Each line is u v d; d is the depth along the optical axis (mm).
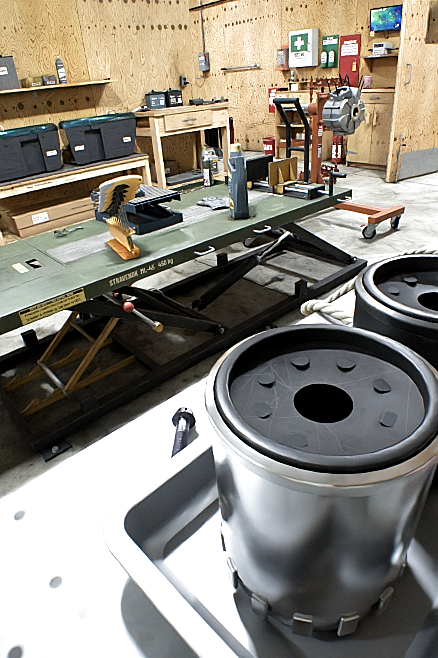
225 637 150
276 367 146
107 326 1670
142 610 165
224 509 140
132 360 1855
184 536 189
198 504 201
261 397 134
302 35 5265
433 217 3353
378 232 3120
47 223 3427
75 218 3578
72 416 1508
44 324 2253
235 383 138
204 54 6677
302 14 5277
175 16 3875
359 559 116
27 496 218
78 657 151
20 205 3596
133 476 225
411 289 193
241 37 6147
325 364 147
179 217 1800
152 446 243
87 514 206
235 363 138
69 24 3304
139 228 1686
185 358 1774
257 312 2194
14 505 213
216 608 160
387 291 188
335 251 2375
